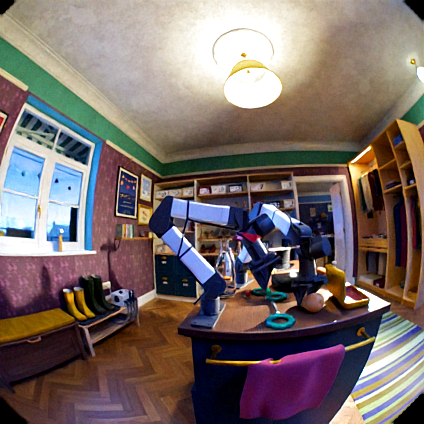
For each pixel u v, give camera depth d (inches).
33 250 40.63
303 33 34.32
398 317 32.93
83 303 48.29
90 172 73.26
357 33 23.37
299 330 13.91
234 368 15.06
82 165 68.49
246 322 17.59
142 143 110.46
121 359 40.19
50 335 25.27
